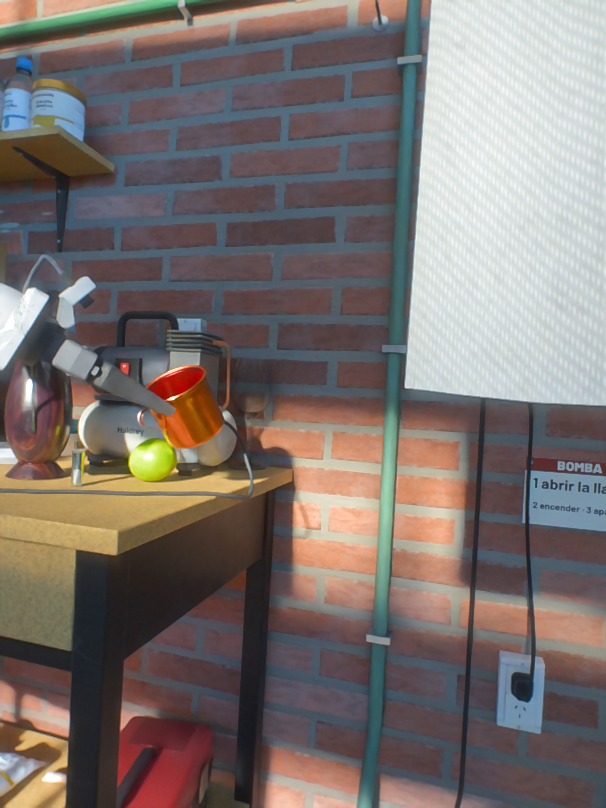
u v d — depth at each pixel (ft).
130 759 3.005
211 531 2.604
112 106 3.948
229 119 3.690
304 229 3.520
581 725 3.008
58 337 1.904
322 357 3.475
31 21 4.184
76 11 4.066
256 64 3.636
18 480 2.476
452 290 0.562
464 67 0.561
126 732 3.245
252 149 3.638
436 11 0.581
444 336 0.565
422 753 3.244
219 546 2.705
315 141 3.514
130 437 3.037
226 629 3.628
